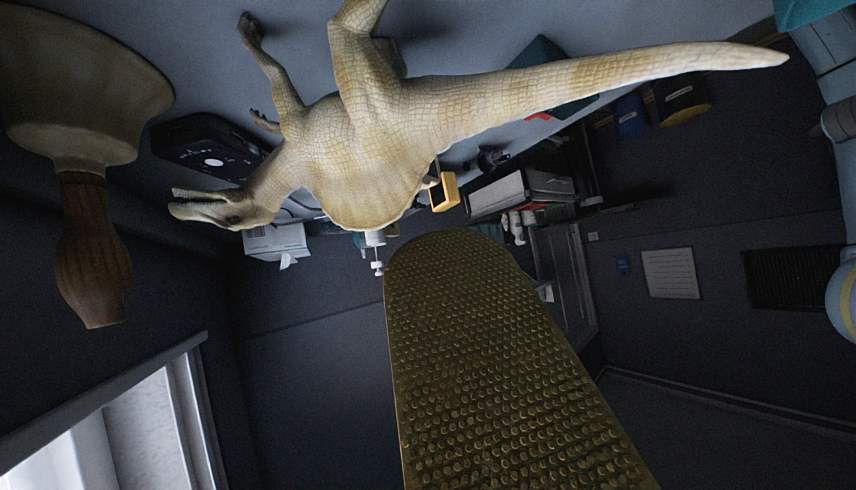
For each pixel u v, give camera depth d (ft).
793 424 4.231
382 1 0.288
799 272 4.006
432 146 0.355
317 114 0.343
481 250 0.512
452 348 0.367
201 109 0.527
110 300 0.355
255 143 0.674
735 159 4.483
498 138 0.983
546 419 0.298
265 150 0.712
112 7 0.300
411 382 0.332
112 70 0.352
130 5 0.304
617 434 0.283
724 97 4.457
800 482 3.322
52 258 0.546
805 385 4.095
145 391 1.207
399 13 0.407
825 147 3.077
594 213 4.396
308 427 2.293
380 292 2.966
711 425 4.720
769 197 4.199
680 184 5.232
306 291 2.452
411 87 0.318
